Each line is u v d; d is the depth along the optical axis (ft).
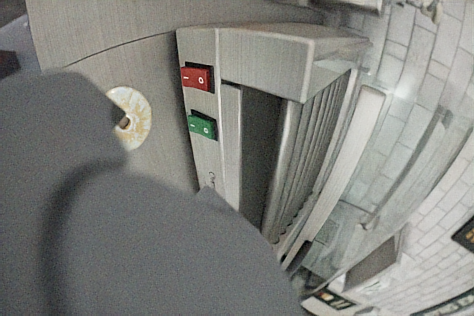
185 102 0.767
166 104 0.772
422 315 2.340
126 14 0.451
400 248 1.802
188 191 1.162
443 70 1.024
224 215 0.173
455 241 1.463
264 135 0.963
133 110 0.632
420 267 2.120
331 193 0.539
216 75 0.578
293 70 0.414
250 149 0.910
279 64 0.428
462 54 0.785
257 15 0.908
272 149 1.130
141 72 0.613
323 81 0.499
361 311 3.905
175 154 0.947
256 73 0.484
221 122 0.694
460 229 1.388
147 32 0.546
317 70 0.422
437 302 1.965
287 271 0.713
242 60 0.487
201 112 0.733
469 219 1.269
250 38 0.432
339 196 0.525
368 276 2.206
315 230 0.673
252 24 0.584
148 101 0.696
